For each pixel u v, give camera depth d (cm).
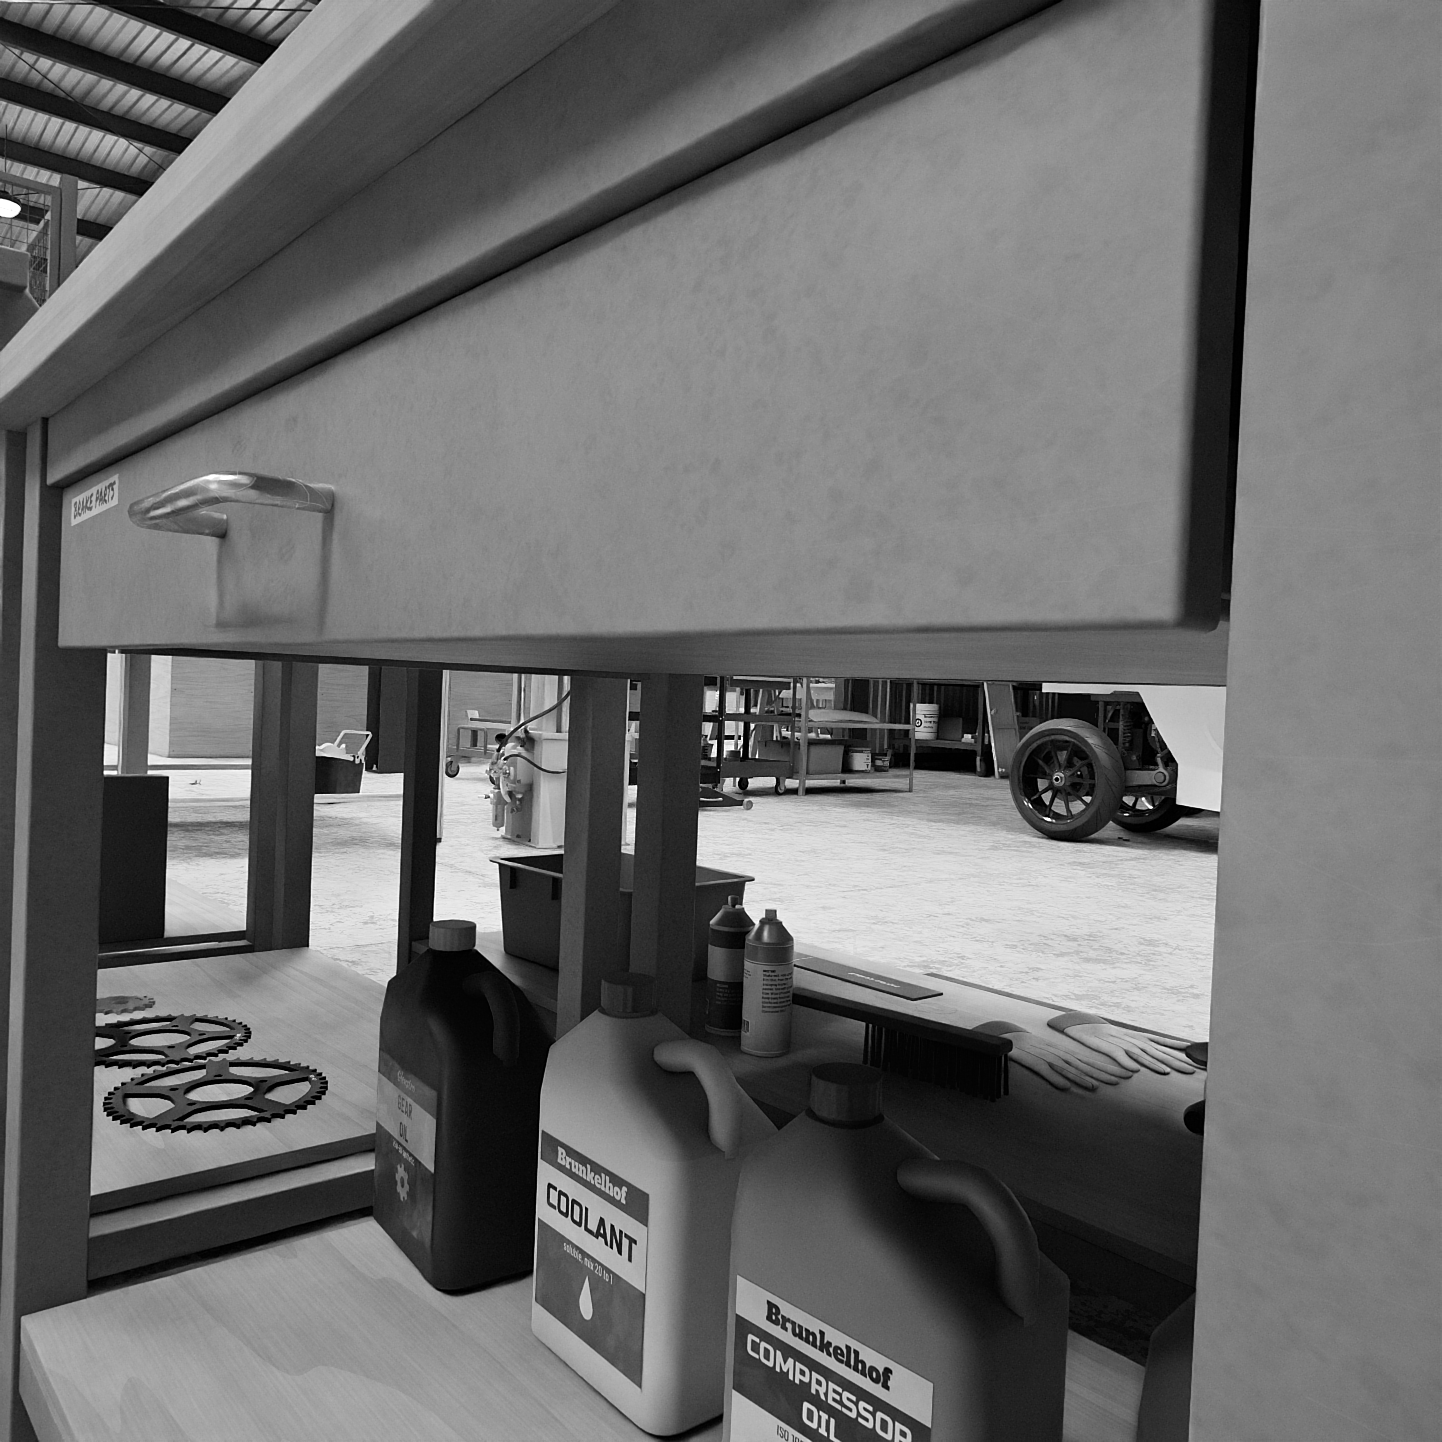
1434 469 15.4
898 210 24.3
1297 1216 16.6
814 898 399.9
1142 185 20.1
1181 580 19.6
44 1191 87.2
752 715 793.4
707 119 27.9
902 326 24.2
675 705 124.3
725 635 28.5
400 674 871.3
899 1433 56.6
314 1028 160.6
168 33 1005.4
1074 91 21.2
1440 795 15.3
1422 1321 15.3
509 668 109.4
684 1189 74.3
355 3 35.3
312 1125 125.7
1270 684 17.0
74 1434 73.4
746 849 521.0
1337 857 16.3
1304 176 16.8
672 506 30.0
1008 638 32.7
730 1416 65.2
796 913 370.6
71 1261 88.6
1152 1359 48.9
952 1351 54.8
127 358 68.3
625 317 31.7
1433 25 15.5
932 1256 58.5
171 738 929.6
